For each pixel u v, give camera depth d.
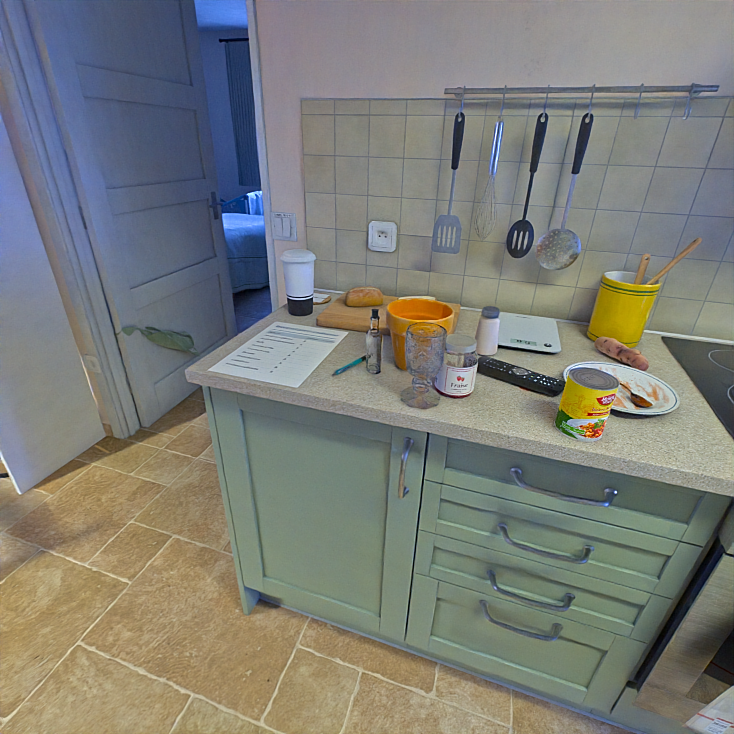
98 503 1.750
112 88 1.717
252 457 1.022
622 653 0.907
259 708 1.130
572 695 1.019
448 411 0.777
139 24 1.809
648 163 0.982
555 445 0.698
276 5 1.089
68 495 1.786
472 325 1.153
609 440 0.710
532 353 1.004
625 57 0.922
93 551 1.547
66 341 1.860
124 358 2.022
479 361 0.910
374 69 1.082
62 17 1.491
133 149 1.875
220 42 5.030
